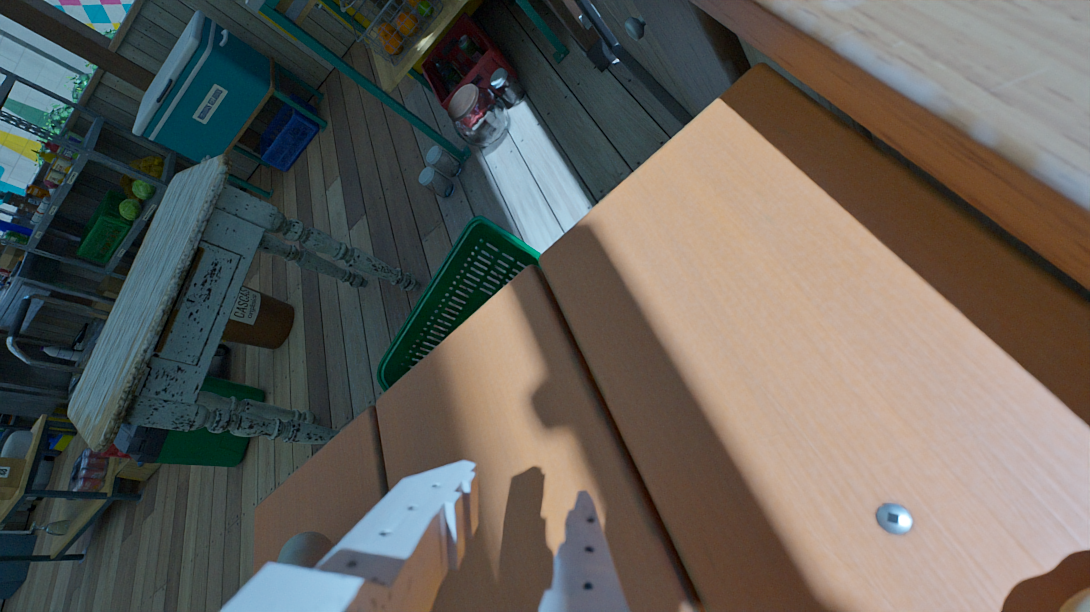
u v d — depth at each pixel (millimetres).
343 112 3085
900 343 142
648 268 202
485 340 246
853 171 165
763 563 145
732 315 174
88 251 3398
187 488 2684
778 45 160
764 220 179
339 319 2281
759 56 251
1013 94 101
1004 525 118
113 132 3293
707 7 195
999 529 118
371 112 2823
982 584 117
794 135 182
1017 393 124
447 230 2003
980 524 120
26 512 4573
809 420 149
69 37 2858
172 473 2874
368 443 276
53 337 4251
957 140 110
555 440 202
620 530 174
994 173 107
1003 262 134
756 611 142
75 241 3724
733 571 149
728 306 176
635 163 1501
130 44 2984
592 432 193
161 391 1344
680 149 212
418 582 102
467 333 256
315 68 3413
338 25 3272
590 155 1631
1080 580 108
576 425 198
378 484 260
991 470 122
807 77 159
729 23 186
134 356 1292
